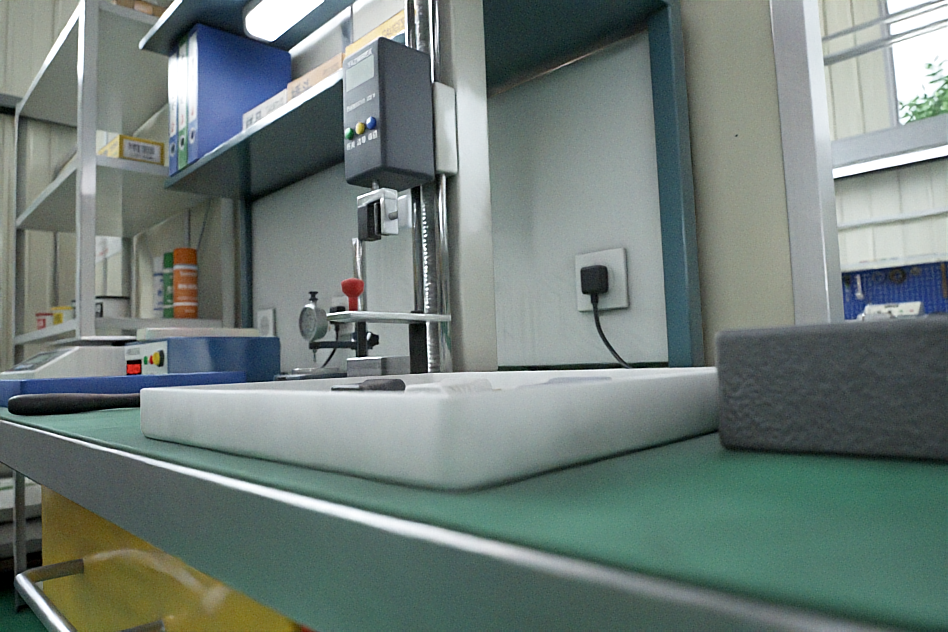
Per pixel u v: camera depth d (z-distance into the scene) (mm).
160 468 240
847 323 187
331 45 1534
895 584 86
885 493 140
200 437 268
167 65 1978
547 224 1007
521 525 128
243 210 1728
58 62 1915
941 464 169
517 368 1098
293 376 948
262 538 181
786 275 786
